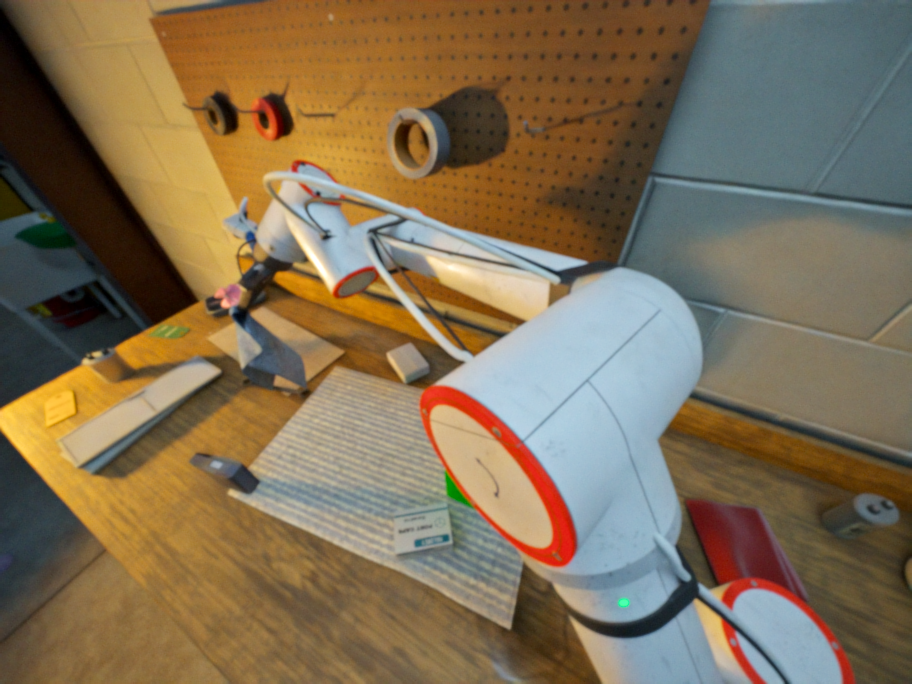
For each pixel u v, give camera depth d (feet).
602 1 1.321
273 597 1.749
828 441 2.105
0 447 5.700
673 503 0.591
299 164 1.443
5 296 5.742
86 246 4.626
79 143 4.343
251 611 1.704
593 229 1.907
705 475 2.221
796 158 1.395
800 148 1.371
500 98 1.712
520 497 0.504
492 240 1.203
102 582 4.197
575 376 0.516
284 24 2.000
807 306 1.709
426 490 2.161
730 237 1.684
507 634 1.626
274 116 2.373
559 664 1.541
